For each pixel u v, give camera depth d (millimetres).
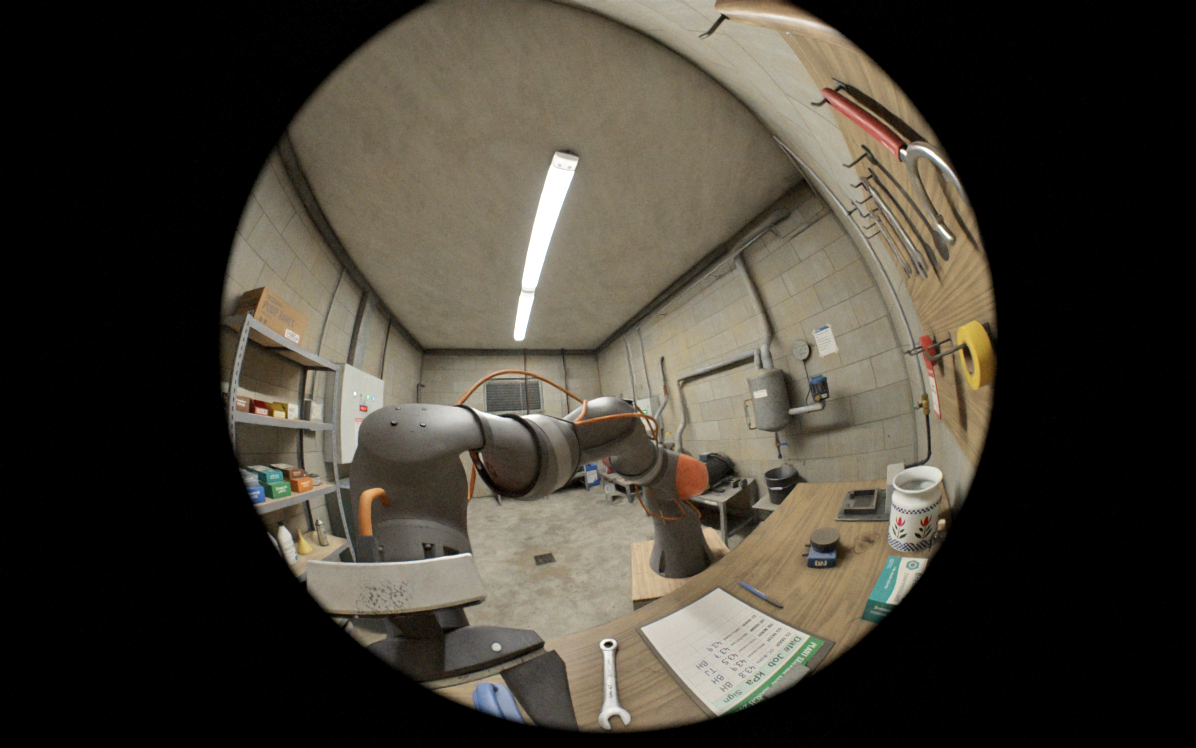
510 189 1259
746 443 1833
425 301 2242
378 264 1443
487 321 3078
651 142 1063
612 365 4474
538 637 63
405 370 2769
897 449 627
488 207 1352
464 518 146
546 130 915
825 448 1143
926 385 318
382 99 358
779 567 294
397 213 1086
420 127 629
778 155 1038
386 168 742
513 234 1674
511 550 1611
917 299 236
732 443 1982
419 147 738
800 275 1396
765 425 1379
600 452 445
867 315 924
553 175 1147
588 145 1057
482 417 216
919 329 304
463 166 983
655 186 1412
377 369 1920
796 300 1450
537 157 1077
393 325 2354
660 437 2626
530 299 2540
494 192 1246
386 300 1973
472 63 425
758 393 1460
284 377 525
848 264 1016
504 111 739
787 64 122
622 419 447
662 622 241
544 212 1418
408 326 2685
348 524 680
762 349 1538
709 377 2330
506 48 408
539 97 712
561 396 4483
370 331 1764
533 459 253
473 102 630
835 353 1159
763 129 869
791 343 1504
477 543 1652
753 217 1710
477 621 611
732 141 1007
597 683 102
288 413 420
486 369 4058
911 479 172
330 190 600
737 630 165
